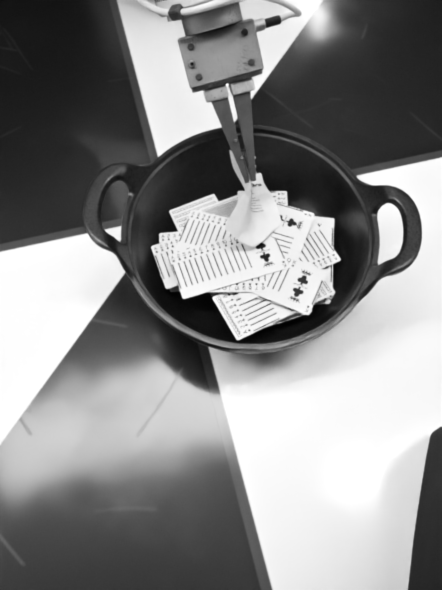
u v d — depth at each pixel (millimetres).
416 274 705
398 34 848
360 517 602
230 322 644
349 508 606
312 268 661
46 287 697
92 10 863
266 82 814
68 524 599
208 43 595
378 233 634
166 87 810
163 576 581
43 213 735
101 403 646
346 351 669
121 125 786
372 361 665
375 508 606
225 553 589
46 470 619
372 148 773
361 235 659
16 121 788
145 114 793
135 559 587
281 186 725
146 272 665
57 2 869
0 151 770
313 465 622
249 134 640
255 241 666
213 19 579
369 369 661
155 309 600
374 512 604
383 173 759
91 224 606
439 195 747
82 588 577
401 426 637
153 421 639
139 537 595
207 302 685
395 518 602
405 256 594
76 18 858
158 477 617
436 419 640
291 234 679
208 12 577
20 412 642
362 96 805
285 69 823
